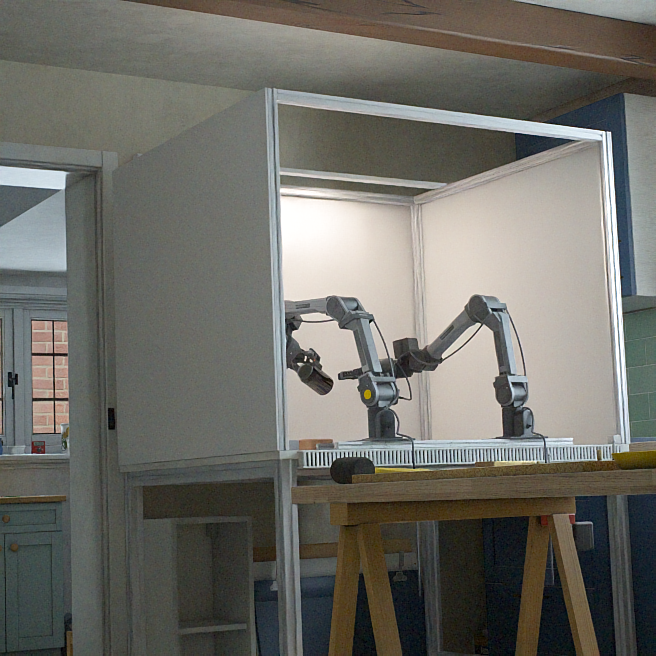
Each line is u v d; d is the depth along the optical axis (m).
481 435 4.888
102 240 5.074
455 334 4.291
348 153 5.644
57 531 7.163
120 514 4.968
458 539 5.685
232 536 4.957
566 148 4.515
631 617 4.204
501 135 6.045
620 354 4.295
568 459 4.102
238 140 3.885
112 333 5.034
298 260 4.971
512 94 5.646
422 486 2.682
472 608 5.679
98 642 4.980
